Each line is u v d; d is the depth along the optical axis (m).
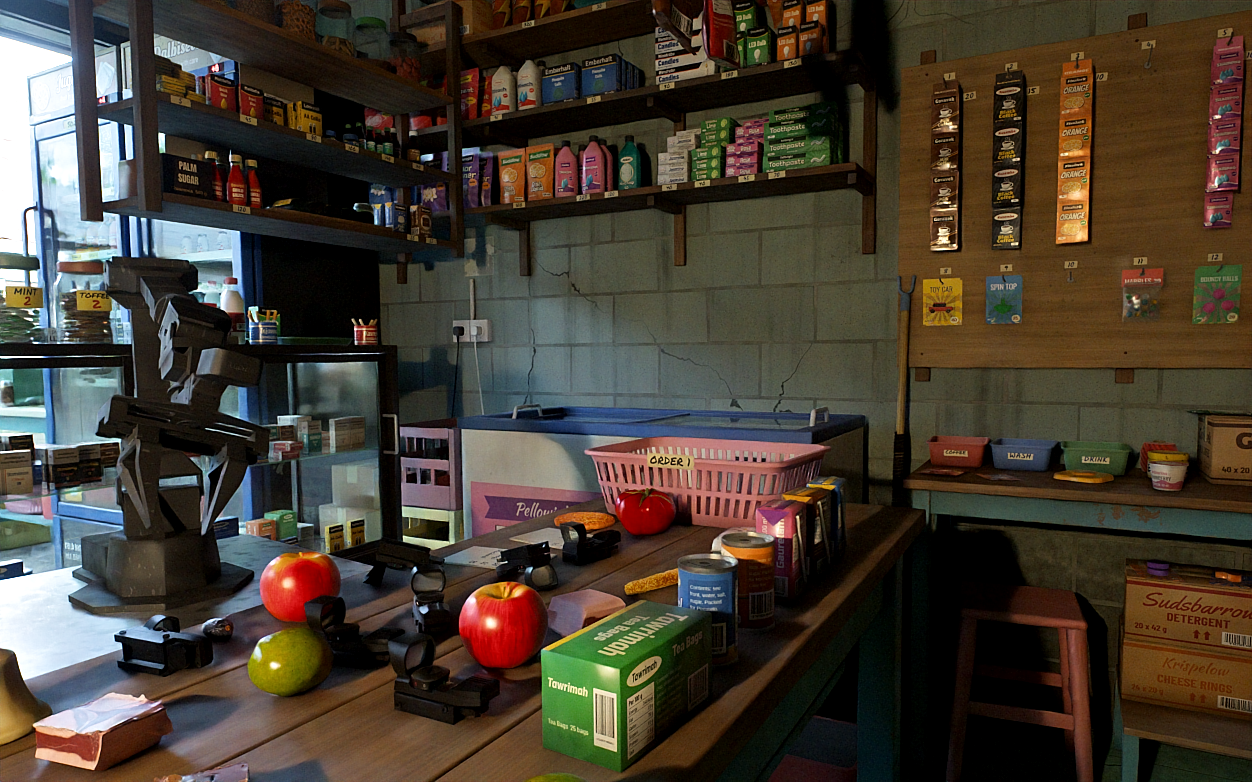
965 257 2.256
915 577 1.964
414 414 3.325
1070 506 1.803
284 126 2.139
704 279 2.670
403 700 0.612
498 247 3.064
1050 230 2.152
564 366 2.957
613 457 1.306
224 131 2.110
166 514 1.088
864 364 2.440
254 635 0.782
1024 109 2.161
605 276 2.849
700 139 2.505
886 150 2.368
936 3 2.276
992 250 2.222
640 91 2.450
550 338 2.978
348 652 0.701
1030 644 2.274
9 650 0.597
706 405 2.700
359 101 2.679
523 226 2.957
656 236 2.744
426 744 0.561
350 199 3.179
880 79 2.362
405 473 2.678
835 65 2.213
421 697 0.607
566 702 0.541
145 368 1.096
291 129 2.158
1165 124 2.015
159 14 1.980
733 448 1.462
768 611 0.781
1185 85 1.991
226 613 0.999
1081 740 1.841
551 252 2.949
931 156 2.205
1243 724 1.784
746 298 2.604
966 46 2.247
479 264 3.112
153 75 1.832
